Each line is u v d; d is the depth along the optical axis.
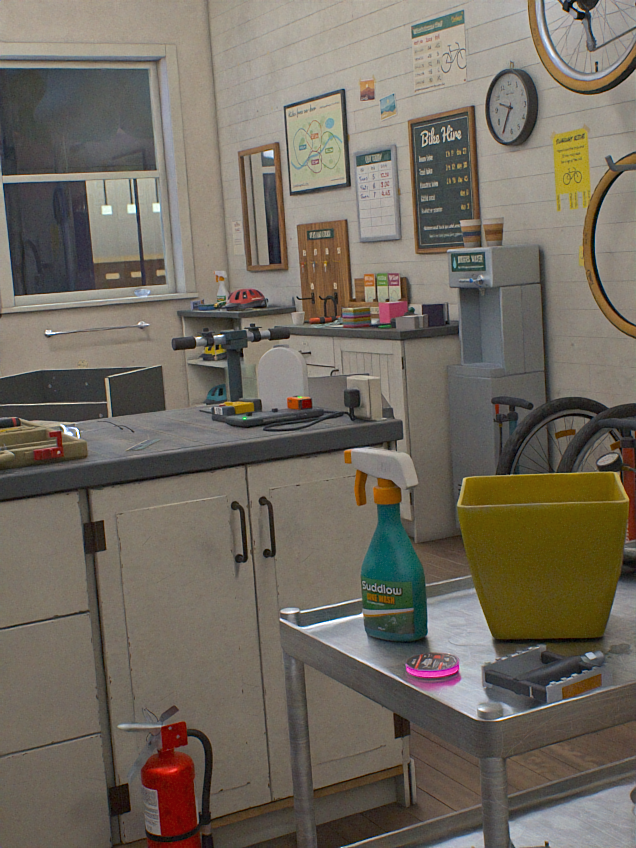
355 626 1.576
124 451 2.564
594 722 1.234
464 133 5.490
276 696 2.685
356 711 2.776
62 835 2.491
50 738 2.462
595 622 1.451
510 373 5.091
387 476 1.488
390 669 1.407
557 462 5.222
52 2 7.250
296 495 2.661
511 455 4.455
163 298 7.681
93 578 2.495
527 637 1.471
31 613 2.423
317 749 2.739
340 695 2.754
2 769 2.424
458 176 5.569
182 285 7.793
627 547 1.727
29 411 5.137
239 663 2.633
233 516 2.602
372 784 2.877
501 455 4.469
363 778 2.817
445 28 5.537
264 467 2.625
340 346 5.747
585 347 4.976
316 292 6.862
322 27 6.488
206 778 2.470
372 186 6.218
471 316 5.328
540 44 4.420
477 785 2.966
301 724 1.567
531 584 1.446
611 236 4.764
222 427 2.824
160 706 2.560
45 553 2.425
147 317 7.681
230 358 3.091
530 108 5.031
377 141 6.154
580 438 4.193
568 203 4.960
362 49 6.171
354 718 2.776
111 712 2.518
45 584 2.431
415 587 1.490
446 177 5.651
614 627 1.501
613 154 4.700
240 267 7.734
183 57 7.641
